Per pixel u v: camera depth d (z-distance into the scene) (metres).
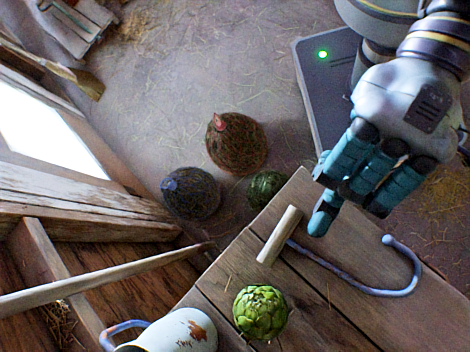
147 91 1.676
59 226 0.687
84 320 0.468
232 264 0.525
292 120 1.342
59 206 0.714
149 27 1.807
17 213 0.564
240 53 1.523
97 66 1.888
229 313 0.506
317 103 1.030
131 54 1.801
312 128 1.050
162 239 1.247
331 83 1.029
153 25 1.799
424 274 0.418
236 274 0.518
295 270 0.509
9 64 1.801
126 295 0.757
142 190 1.423
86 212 0.805
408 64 0.262
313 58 1.075
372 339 0.421
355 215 0.474
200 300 0.528
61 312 0.485
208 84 1.543
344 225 0.477
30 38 2.285
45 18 2.002
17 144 0.844
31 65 1.910
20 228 0.567
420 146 0.246
